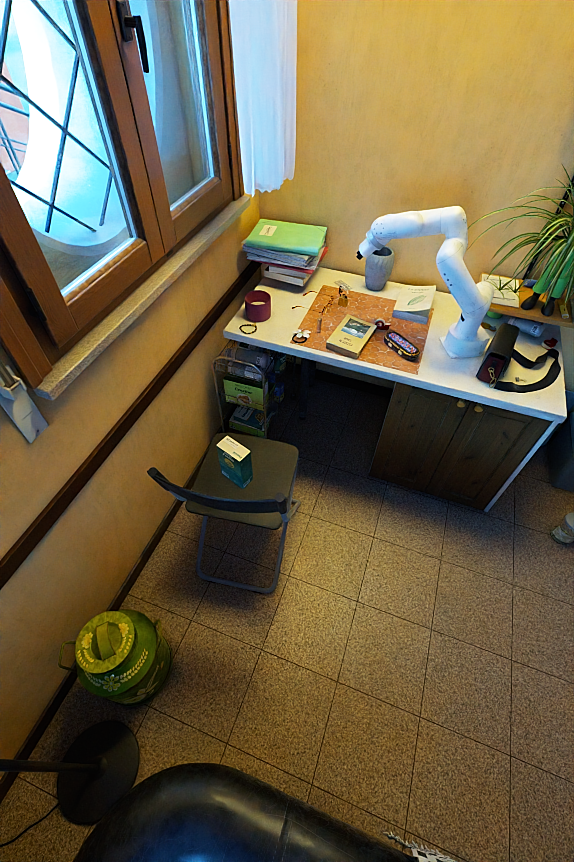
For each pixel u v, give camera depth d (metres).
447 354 1.664
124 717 1.510
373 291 1.941
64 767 1.166
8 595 1.147
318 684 1.585
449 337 1.643
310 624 1.718
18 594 1.182
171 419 1.737
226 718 1.513
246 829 0.858
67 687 1.539
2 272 0.874
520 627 1.729
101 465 1.374
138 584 1.808
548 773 1.436
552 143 1.450
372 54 1.444
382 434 1.896
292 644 1.670
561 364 1.638
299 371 2.647
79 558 1.404
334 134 1.653
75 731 1.483
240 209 1.693
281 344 1.684
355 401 2.527
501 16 1.282
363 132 1.615
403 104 1.512
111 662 1.257
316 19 1.431
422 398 1.668
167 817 0.865
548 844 1.328
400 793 1.394
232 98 1.485
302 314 1.816
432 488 2.055
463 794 1.397
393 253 1.828
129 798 0.907
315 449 2.290
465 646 1.679
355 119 1.594
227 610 1.747
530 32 1.286
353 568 1.871
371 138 1.620
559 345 1.712
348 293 1.922
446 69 1.407
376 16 1.375
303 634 1.694
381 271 1.845
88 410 1.240
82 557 1.418
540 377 1.588
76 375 1.085
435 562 1.896
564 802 1.391
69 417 1.174
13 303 0.902
